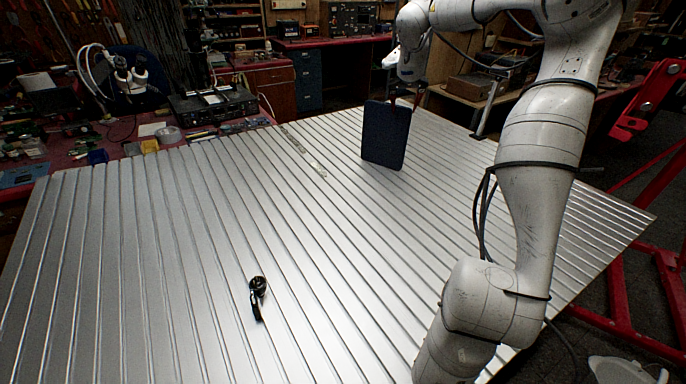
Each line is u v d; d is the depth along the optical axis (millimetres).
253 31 3016
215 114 1521
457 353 382
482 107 1692
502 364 564
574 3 340
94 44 1263
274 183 1032
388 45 3984
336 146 1261
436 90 1917
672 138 3388
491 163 1175
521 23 1935
